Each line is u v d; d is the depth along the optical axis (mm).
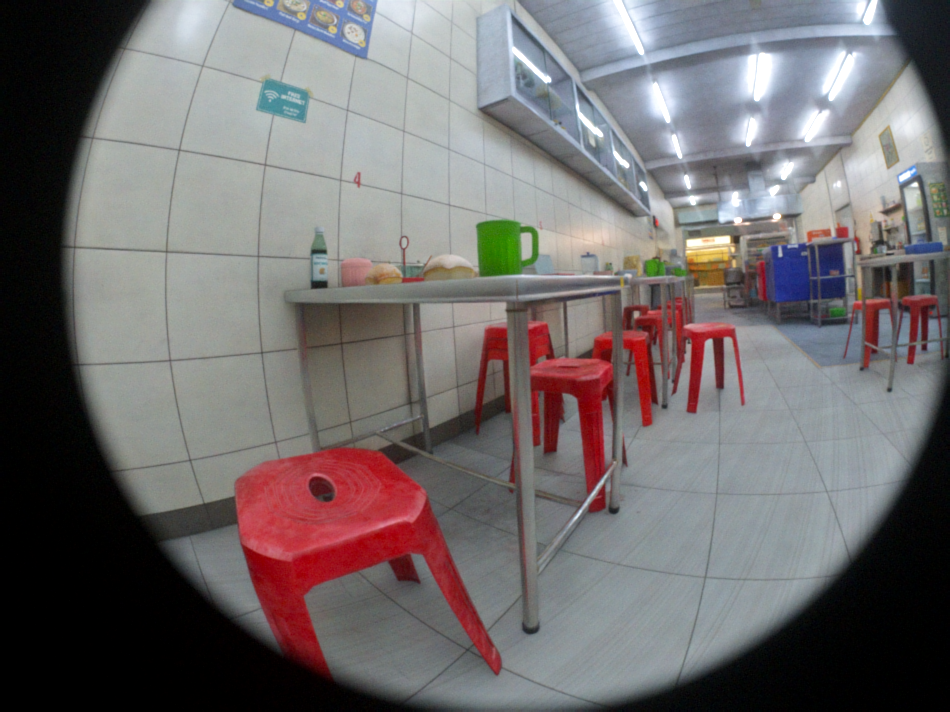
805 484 701
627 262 3355
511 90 1776
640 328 4924
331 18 1064
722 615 367
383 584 560
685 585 494
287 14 893
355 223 1204
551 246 2592
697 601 433
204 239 728
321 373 1028
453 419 1552
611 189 3815
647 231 6289
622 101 4406
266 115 888
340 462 465
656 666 291
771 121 4476
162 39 515
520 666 342
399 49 1399
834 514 506
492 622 466
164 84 563
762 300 4913
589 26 2866
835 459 750
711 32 2700
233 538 566
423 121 1534
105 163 439
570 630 430
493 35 1866
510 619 475
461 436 1550
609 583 561
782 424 1163
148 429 499
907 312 2479
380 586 551
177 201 651
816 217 7364
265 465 403
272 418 848
